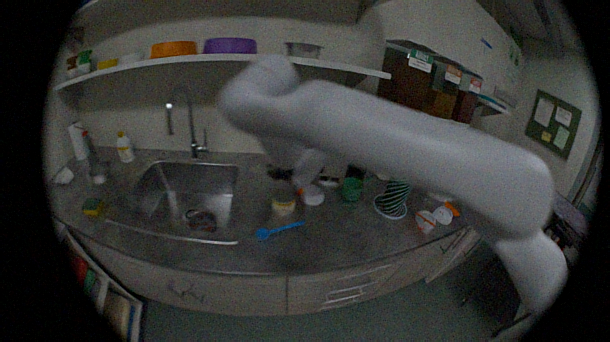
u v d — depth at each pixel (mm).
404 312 867
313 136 164
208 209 699
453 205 698
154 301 559
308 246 471
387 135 137
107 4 223
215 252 384
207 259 356
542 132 1006
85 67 293
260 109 167
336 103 152
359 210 636
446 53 877
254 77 183
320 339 695
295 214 578
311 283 531
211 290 459
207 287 444
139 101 603
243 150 872
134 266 337
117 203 364
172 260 311
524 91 1206
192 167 713
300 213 585
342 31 725
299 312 738
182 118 717
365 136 143
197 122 748
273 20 640
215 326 617
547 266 65
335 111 151
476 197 104
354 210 633
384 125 139
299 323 788
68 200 202
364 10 629
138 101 601
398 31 770
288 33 682
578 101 475
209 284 434
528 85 1135
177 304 533
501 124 1372
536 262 83
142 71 550
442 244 708
